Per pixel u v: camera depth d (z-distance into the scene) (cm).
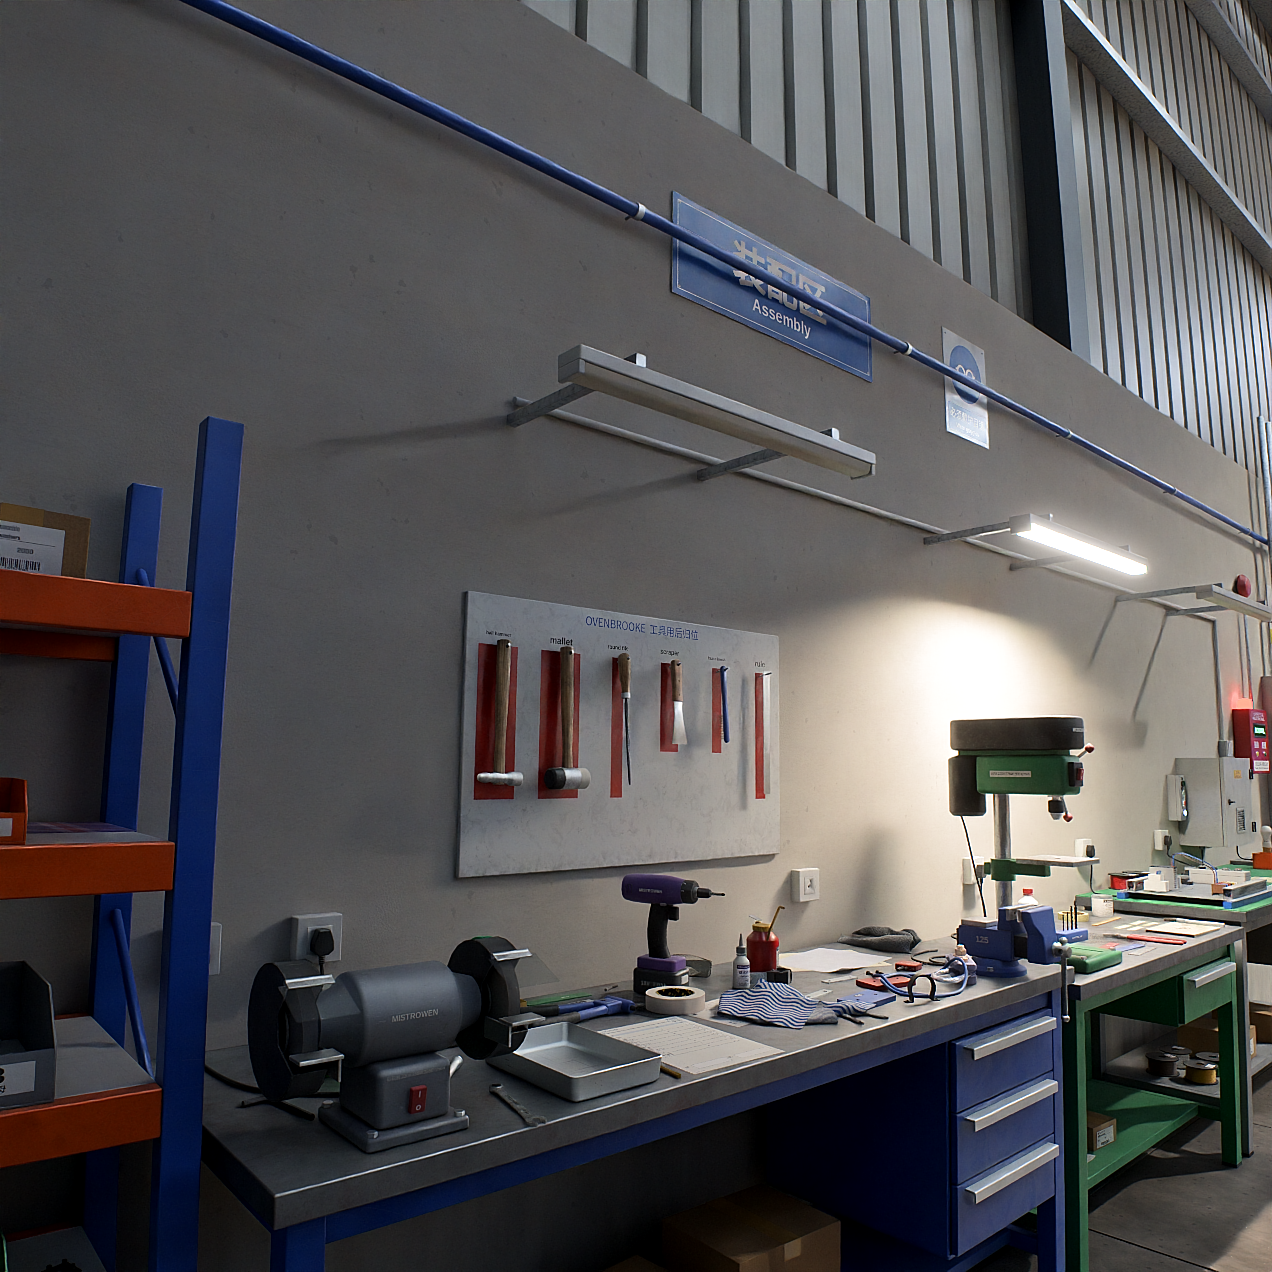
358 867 182.3
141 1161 152.1
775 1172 232.6
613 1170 214.8
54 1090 107.7
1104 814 399.2
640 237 248.7
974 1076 205.5
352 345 191.6
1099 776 399.1
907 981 214.8
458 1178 124.4
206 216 174.1
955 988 212.8
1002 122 438.8
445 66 212.7
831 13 351.4
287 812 174.3
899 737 304.3
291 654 177.7
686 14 295.9
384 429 194.7
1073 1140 236.1
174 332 168.6
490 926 200.1
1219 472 545.1
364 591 188.6
